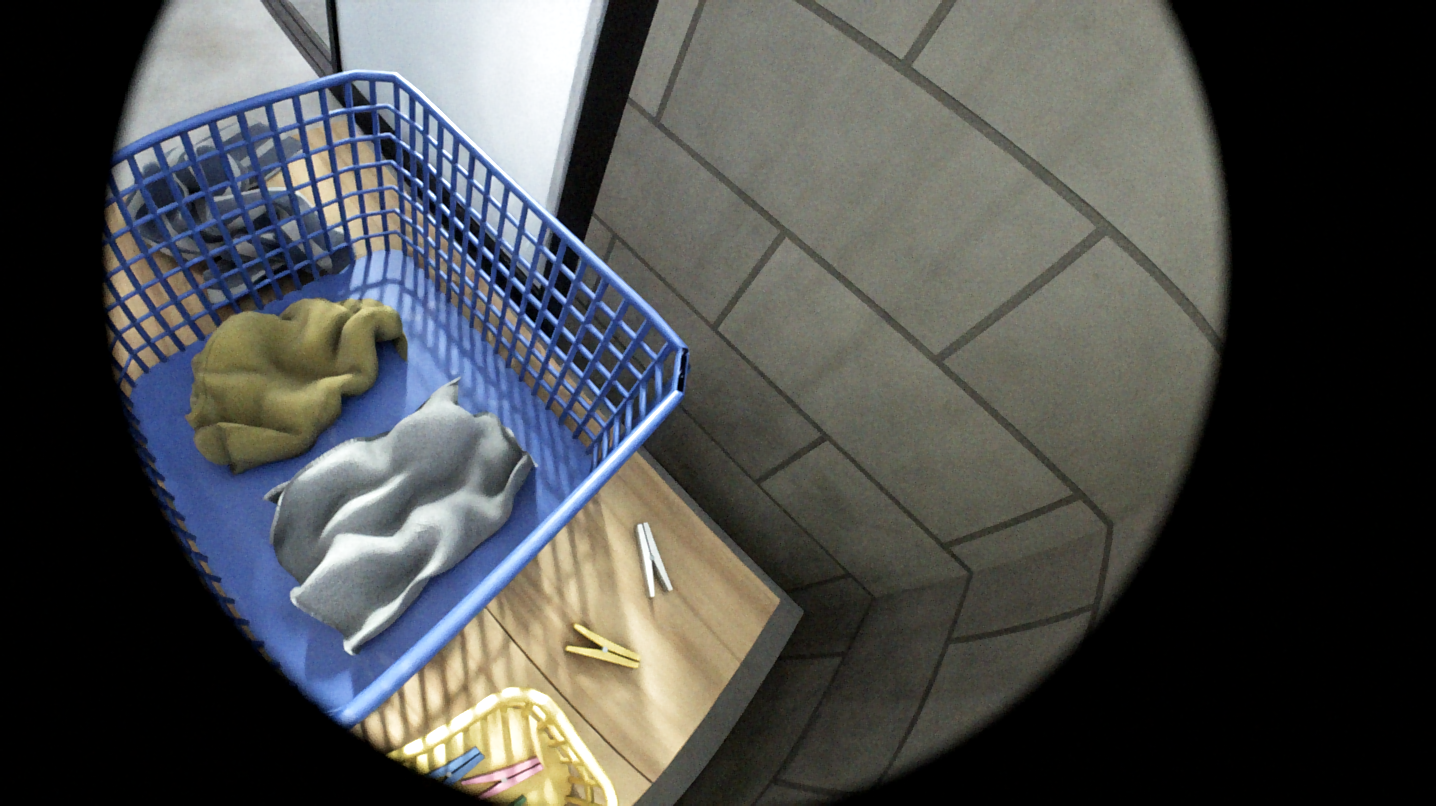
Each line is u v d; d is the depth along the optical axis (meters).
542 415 0.475
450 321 0.504
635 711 0.346
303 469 0.323
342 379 0.380
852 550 0.683
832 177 0.469
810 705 0.591
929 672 0.471
